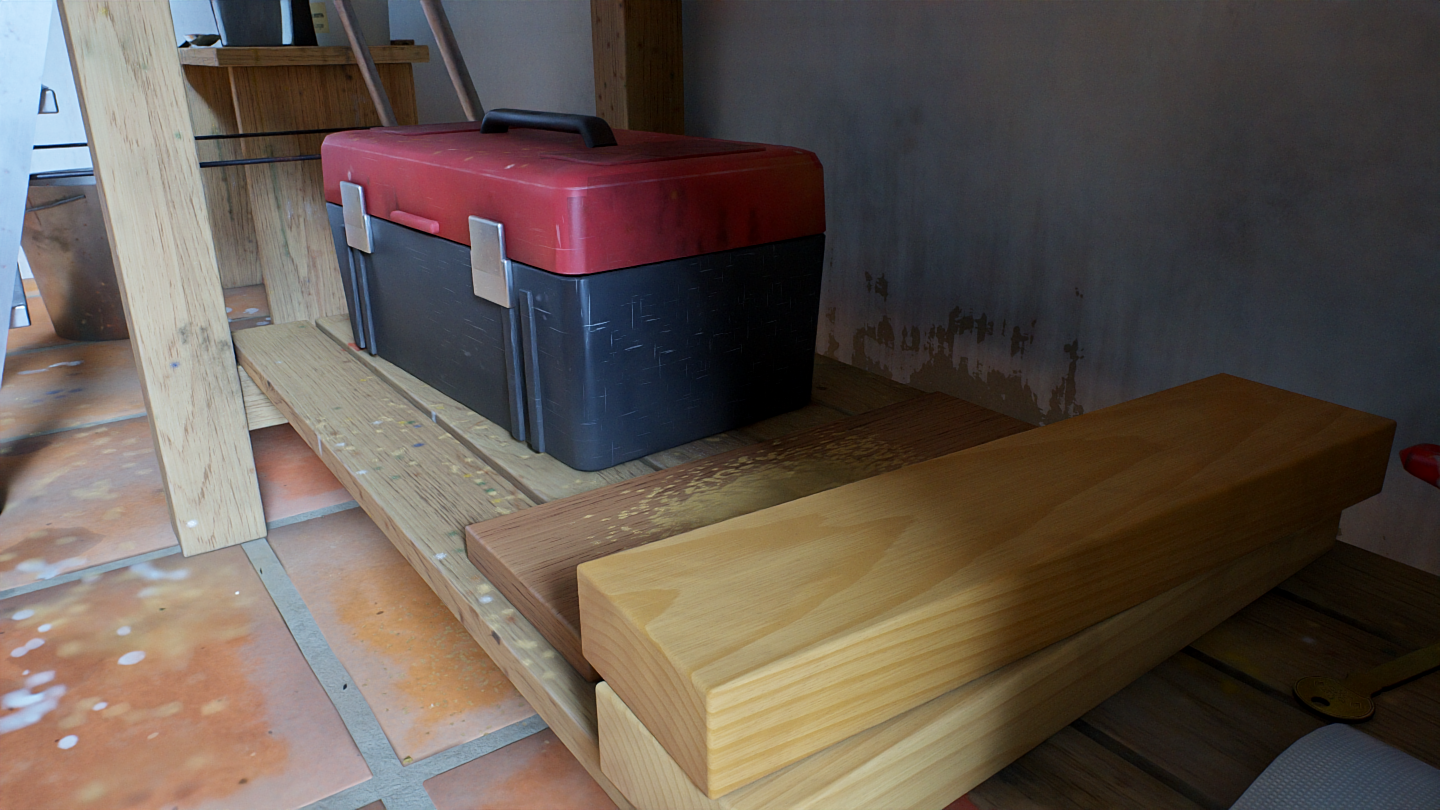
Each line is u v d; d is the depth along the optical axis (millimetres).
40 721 673
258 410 900
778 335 669
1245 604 455
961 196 802
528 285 589
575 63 1272
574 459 605
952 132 796
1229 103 614
